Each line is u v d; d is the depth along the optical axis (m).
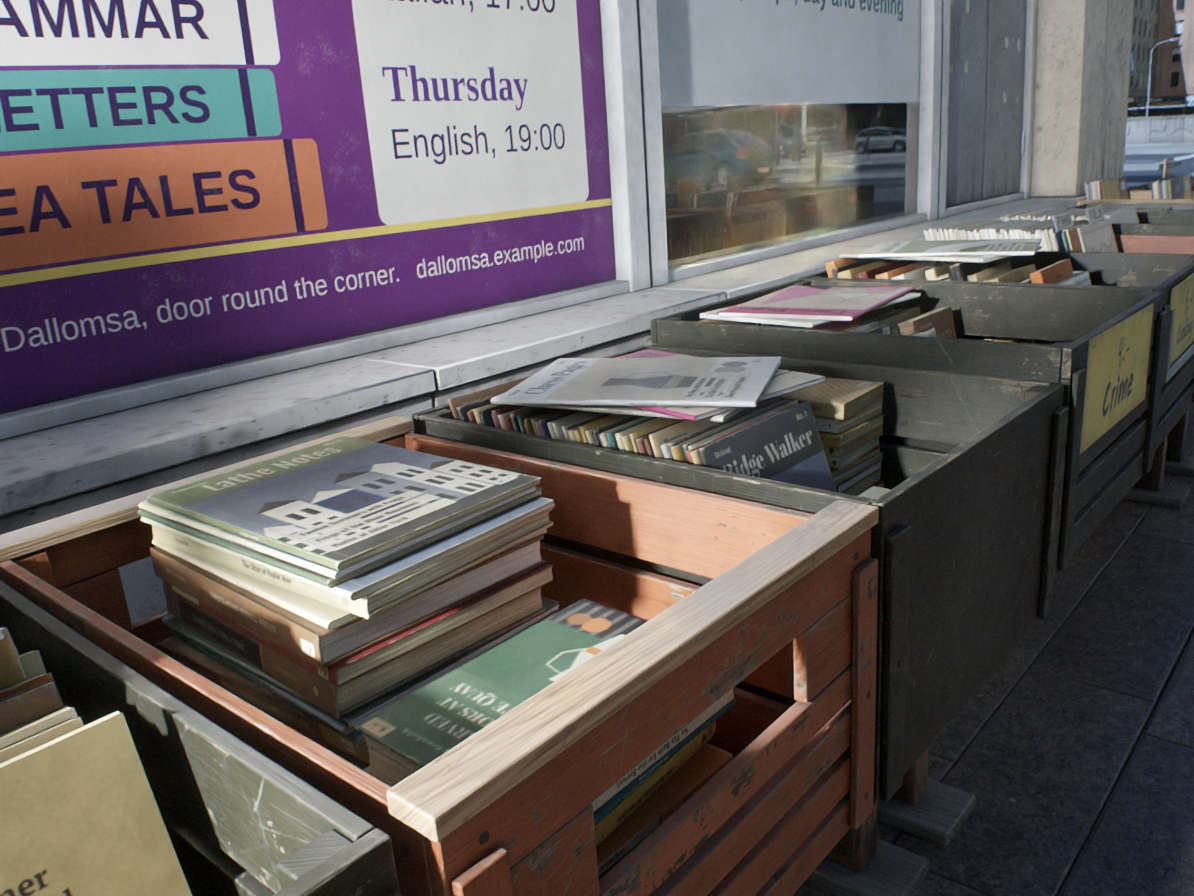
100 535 0.859
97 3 1.399
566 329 1.918
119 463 1.256
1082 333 1.423
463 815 0.431
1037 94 4.332
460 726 0.592
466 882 0.435
